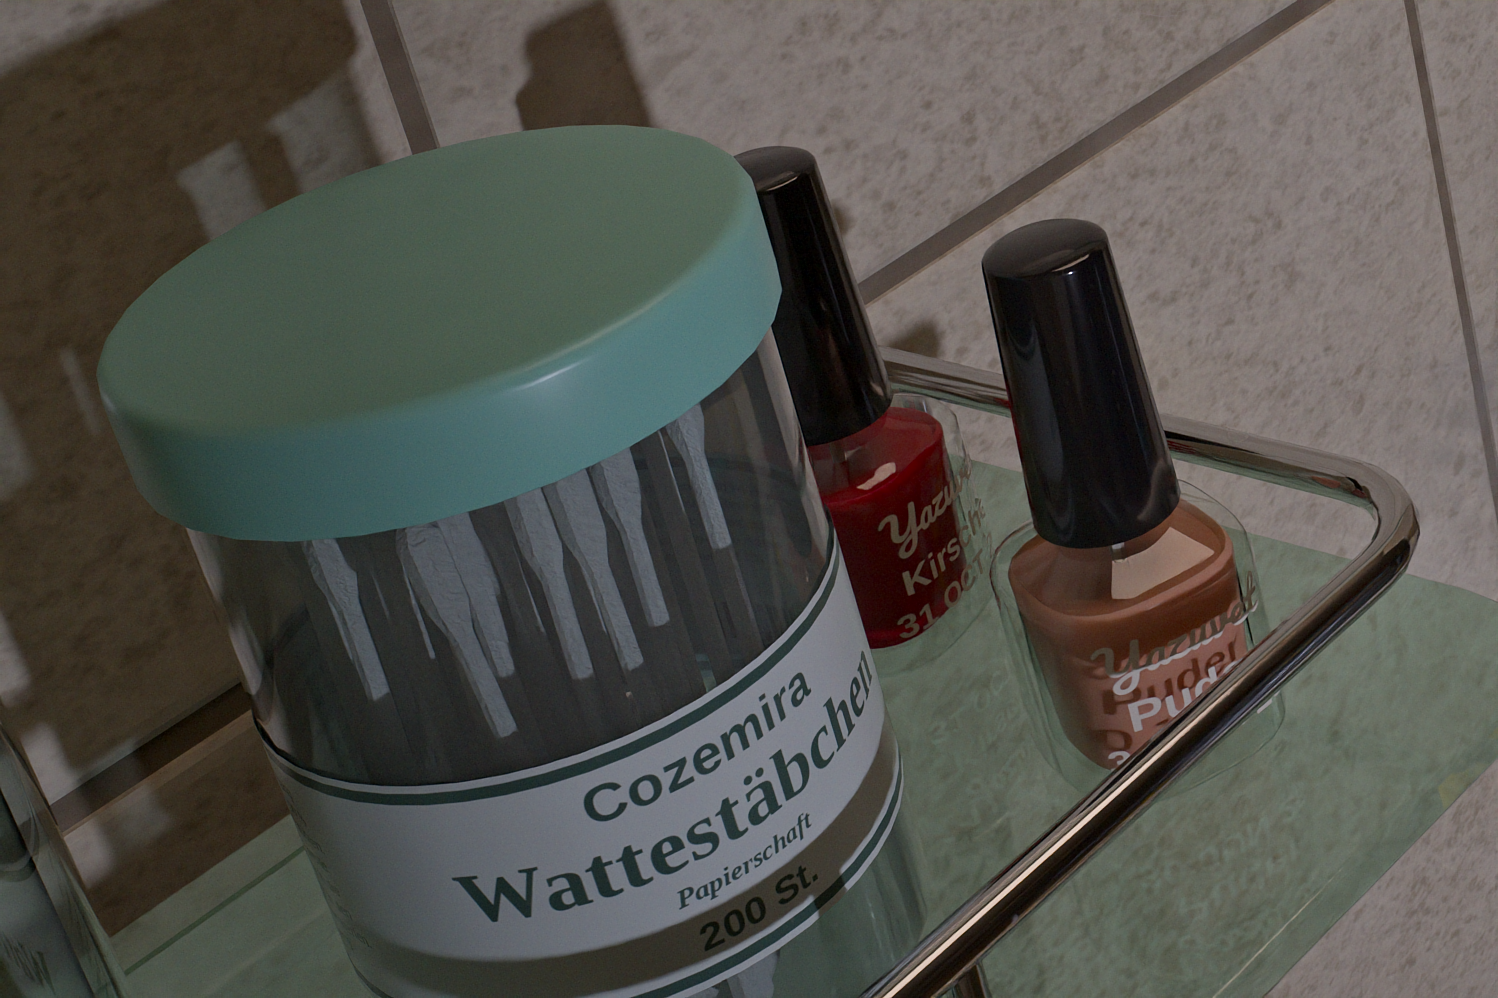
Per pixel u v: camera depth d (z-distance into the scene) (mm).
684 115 414
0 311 338
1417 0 551
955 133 458
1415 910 590
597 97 402
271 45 361
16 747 347
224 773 369
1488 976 615
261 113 361
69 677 351
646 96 408
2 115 335
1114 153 488
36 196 340
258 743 372
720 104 419
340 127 370
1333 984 570
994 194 467
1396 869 583
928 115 452
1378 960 582
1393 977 587
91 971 358
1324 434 545
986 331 469
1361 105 540
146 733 360
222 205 359
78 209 344
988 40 461
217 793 369
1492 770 606
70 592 349
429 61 380
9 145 336
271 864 376
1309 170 530
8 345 339
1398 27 546
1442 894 597
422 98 381
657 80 410
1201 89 504
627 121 406
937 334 460
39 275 341
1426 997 597
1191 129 503
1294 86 524
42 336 342
